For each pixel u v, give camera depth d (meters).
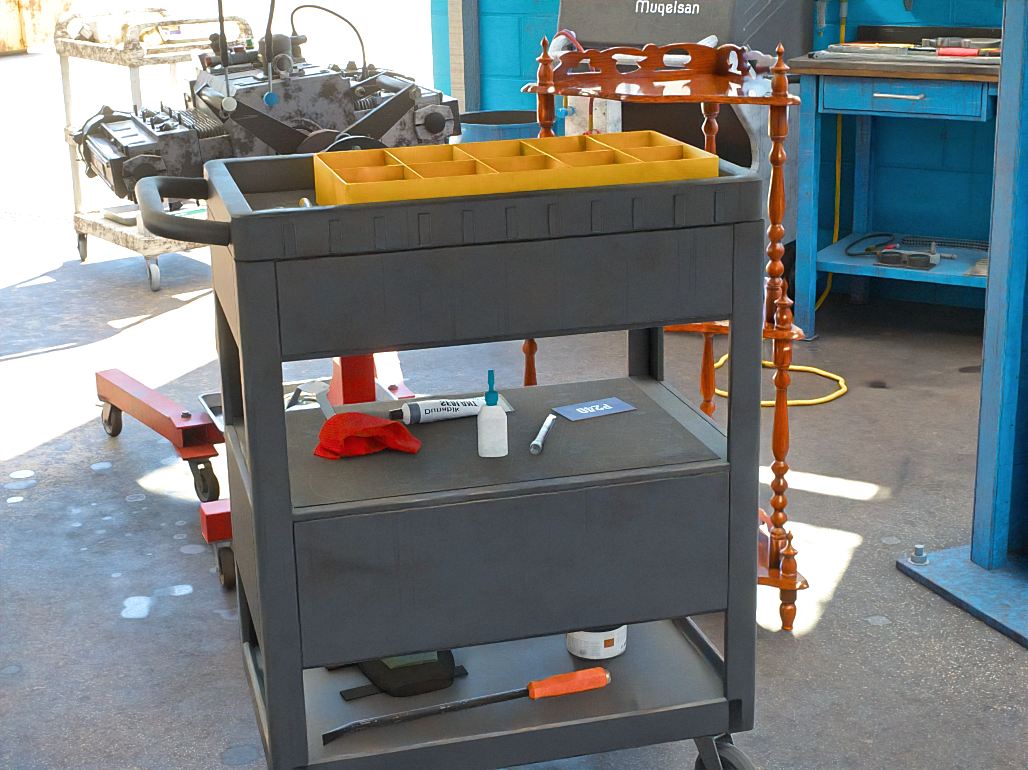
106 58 5.808
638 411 2.577
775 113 2.961
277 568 2.218
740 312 2.285
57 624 3.268
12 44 14.111
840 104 4.823
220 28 2.967
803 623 3.186
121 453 4.239
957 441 4.164
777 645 3.099
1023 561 3.392
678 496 2.341
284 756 2.299
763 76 3.079
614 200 2.193
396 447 2.408
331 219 2.104
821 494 3.837
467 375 4.822
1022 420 3.350
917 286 5.478
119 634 3.217
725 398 4.550
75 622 3.275
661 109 5.252
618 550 2.341
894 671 2.988
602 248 2.208
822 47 5.430
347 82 3.594
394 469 2.353
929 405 4.446
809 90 4.863
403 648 2.299
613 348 5.055
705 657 2.630
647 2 4.900
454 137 5.724
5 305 5.770
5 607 3.351
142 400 4.065
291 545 2.214
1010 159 3.114
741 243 2.257
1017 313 3.202
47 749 2.796
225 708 2.918
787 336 3.011
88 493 3.967
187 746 2.793
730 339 2.298
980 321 5.244
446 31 6.168
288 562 2.220
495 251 2.171
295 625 2.248
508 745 2.384
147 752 2.778
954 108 4.653
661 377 2.736
